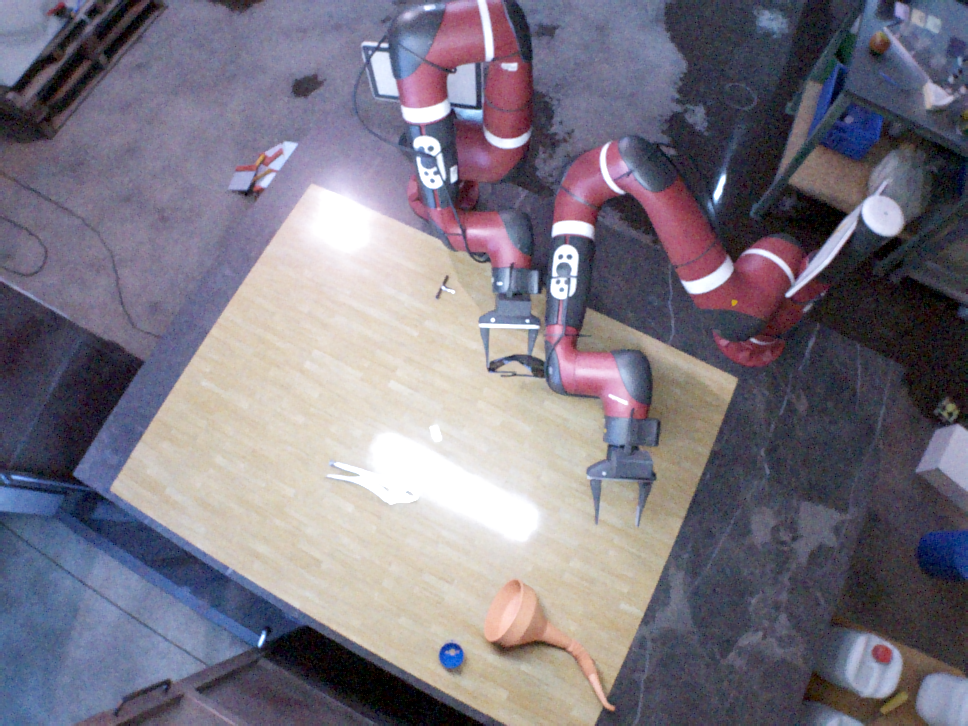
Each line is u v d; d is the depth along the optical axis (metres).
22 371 1.743
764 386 1.488
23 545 2.209
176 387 1.494
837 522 1.380
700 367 1.503
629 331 1.534
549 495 1.408
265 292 1.574
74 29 2.757
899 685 1.561
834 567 1.348
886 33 1.912
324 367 1.509
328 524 1.389
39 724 2.000
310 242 1.619
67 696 2.035
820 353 1.514
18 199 2.716
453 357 1.515
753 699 1.261
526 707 1.264
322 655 1.986
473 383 1.493
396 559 1.365
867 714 1.540
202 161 2.758
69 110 2.859
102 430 1.462
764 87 2.884
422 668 1.291
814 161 2.463
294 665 1.758
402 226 1.632
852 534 1.371
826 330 1.534
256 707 1.351
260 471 1.428
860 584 2.150
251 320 1.550
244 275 1.592
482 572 1.355
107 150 2.792
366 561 1.363
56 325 1.786
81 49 2.788
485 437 1.452
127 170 2.751
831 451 1.434
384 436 1.454
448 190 1.114
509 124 1.131
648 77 2.896
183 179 2.728
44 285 2.565
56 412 1.947
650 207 1.058
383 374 1.502
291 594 1.340
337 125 1.744
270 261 1.603
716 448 1.440
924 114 1.798
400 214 1.646
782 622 1.312
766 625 1.311
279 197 1.667
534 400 1.479
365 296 1.568
